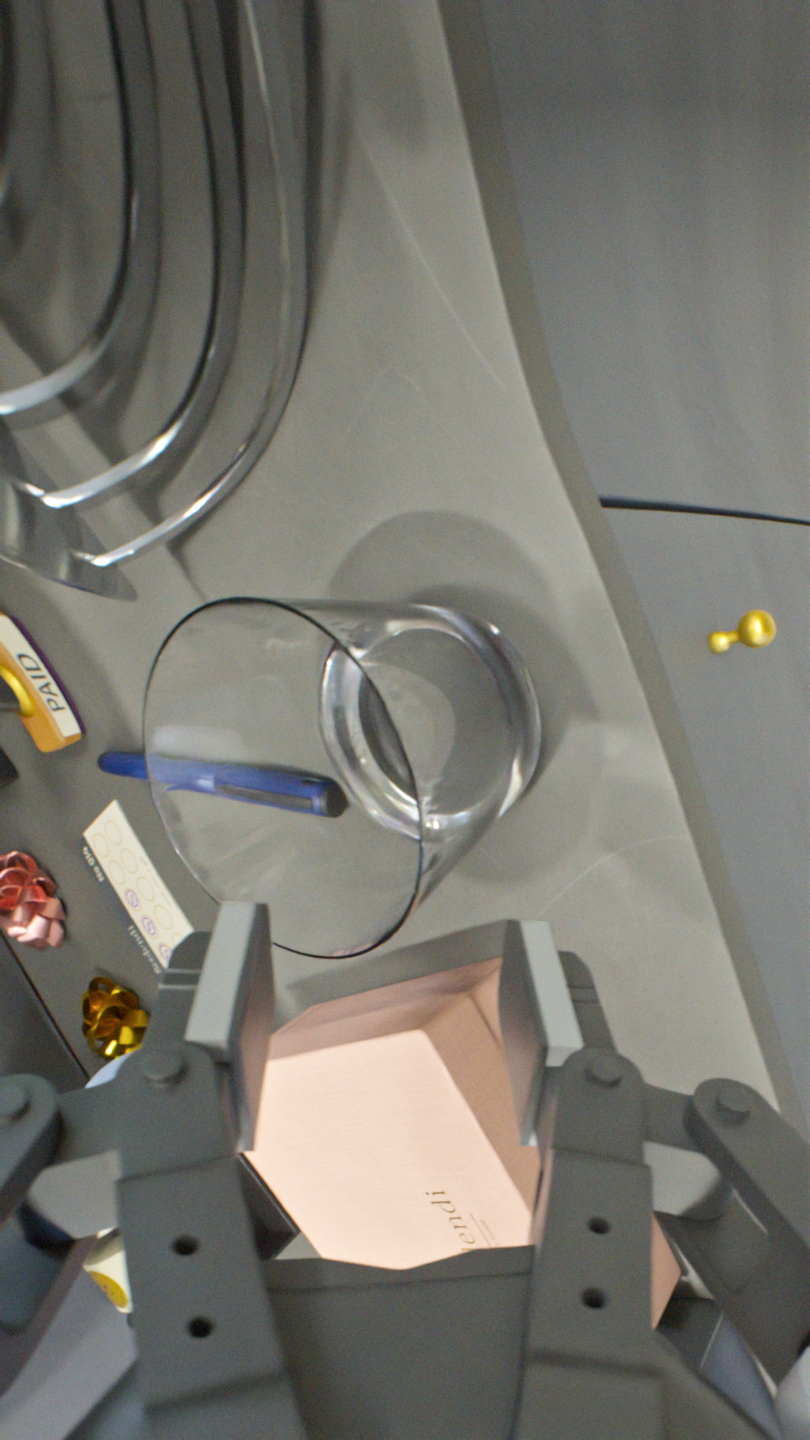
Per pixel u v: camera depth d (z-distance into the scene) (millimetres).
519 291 174
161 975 382
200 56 173
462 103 163
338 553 218
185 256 196
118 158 195
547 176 193
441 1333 77
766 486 348
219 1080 99
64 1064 475
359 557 216
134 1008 410
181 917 348
